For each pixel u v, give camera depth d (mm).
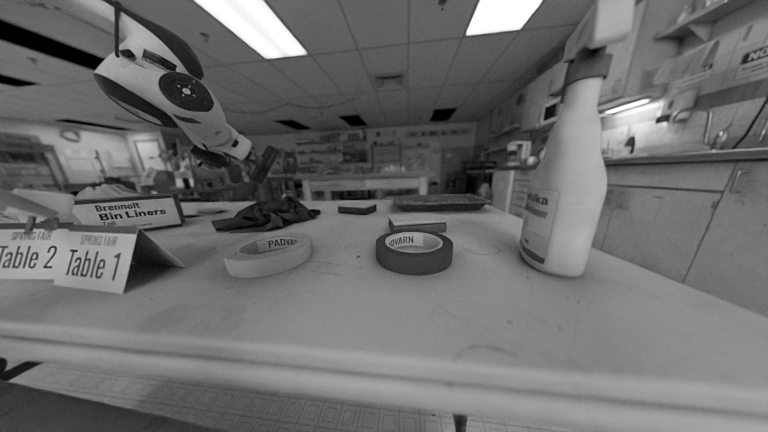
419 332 143
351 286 204
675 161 1048
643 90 1541
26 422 181
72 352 157
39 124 4460
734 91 1205
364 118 5014
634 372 110
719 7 1168
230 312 170
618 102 1686
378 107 4213
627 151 1683
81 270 221
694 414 104
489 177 4737
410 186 2052
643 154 1375
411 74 2840
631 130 1759
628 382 107
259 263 225
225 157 558
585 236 189
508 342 132
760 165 810
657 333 136
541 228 212
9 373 641
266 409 700
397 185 2066
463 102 4063
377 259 257
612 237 1393
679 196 1051
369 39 2074
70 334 158
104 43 2010
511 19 1861
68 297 200
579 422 112
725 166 899
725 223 899
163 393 763
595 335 135
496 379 117
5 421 182
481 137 5344
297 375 133
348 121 5260
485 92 3586
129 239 214
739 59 1186
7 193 189
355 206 556
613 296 175
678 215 1054
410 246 309
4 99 3252
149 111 354
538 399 114
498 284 199
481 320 152
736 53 1198
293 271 240
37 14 1642
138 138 5715
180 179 4263
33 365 682
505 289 191
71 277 222
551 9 1755
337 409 693
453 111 4667
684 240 1031
